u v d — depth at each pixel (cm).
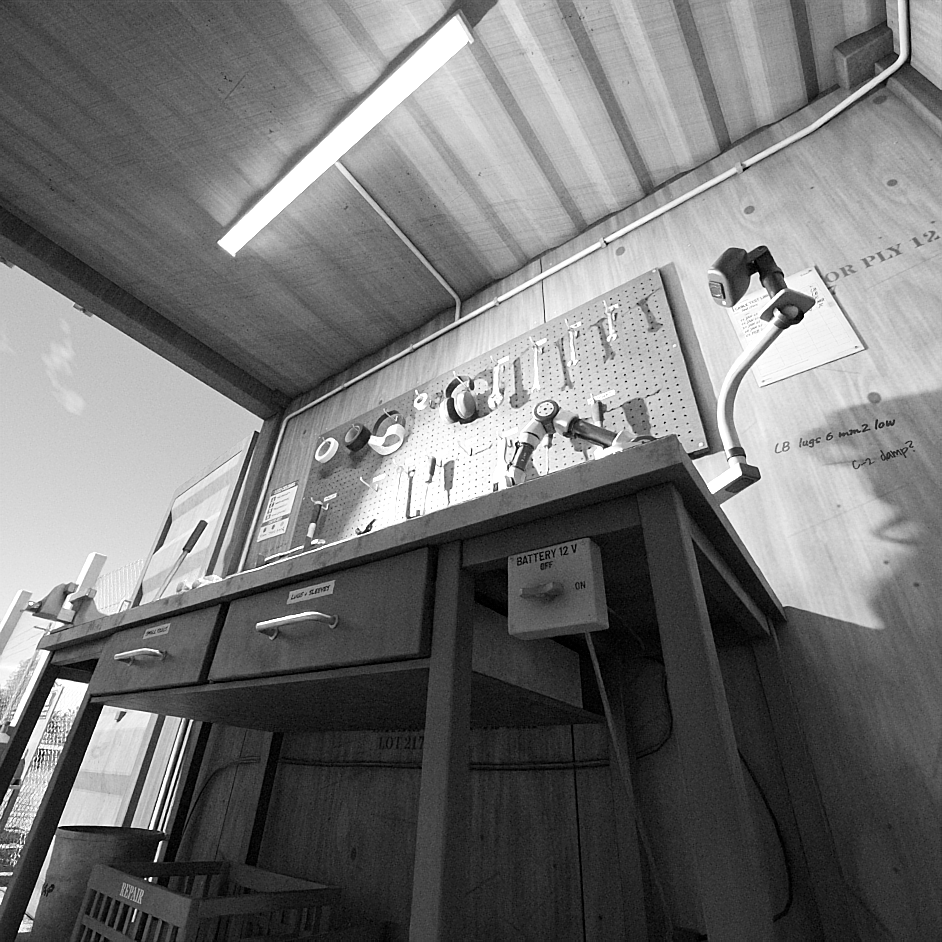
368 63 151.0
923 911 66.7
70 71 155.6
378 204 187.8
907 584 84.6
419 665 63.8
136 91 161.5
